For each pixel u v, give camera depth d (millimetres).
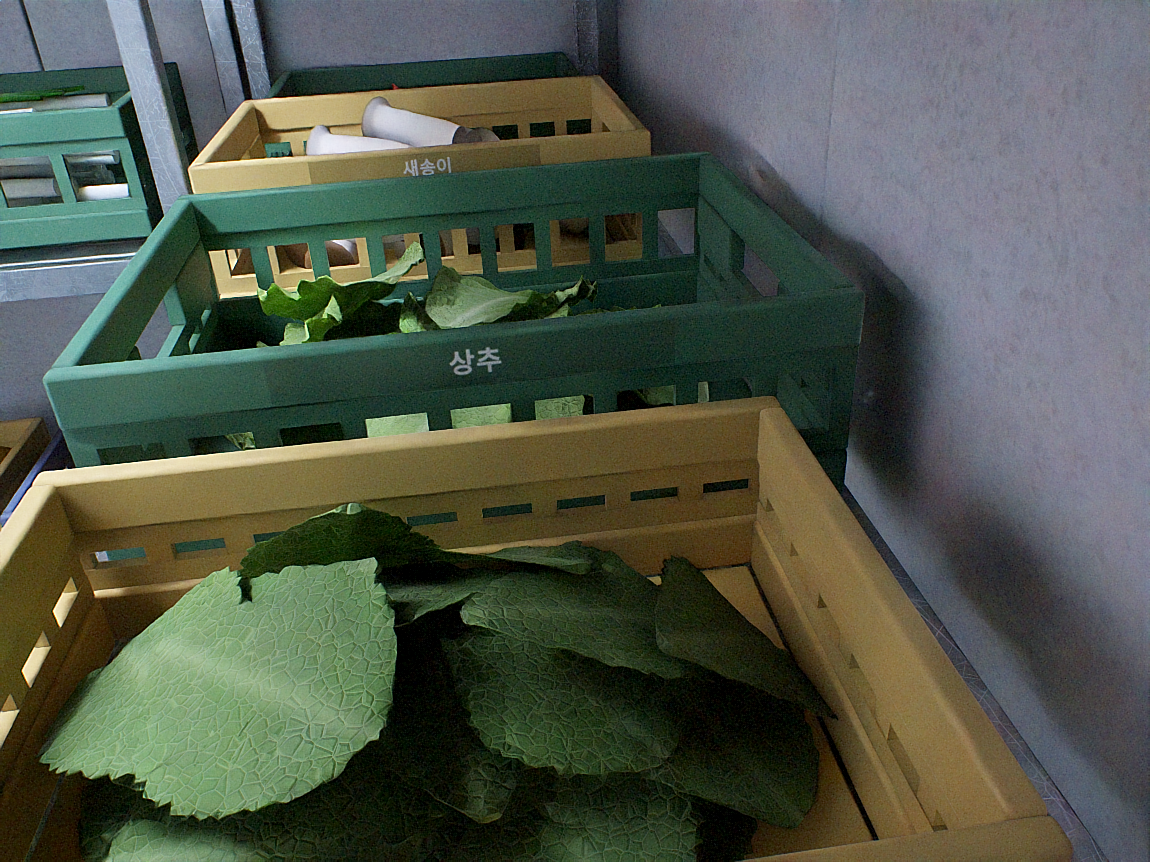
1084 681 412
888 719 334
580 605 364
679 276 773
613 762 322
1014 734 399
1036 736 455
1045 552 431
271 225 704
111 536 437
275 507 437
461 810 312
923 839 246
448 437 434
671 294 780
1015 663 467
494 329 462
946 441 512
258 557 406
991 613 484
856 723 362
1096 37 360
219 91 1287
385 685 302
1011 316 437
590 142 754
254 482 429
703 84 916
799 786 355
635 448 447
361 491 439
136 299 545
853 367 505
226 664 331
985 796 264
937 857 241
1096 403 384
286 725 301
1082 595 407
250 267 845
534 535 469
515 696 339
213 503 432
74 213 989
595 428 439
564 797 334
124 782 327
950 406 503
